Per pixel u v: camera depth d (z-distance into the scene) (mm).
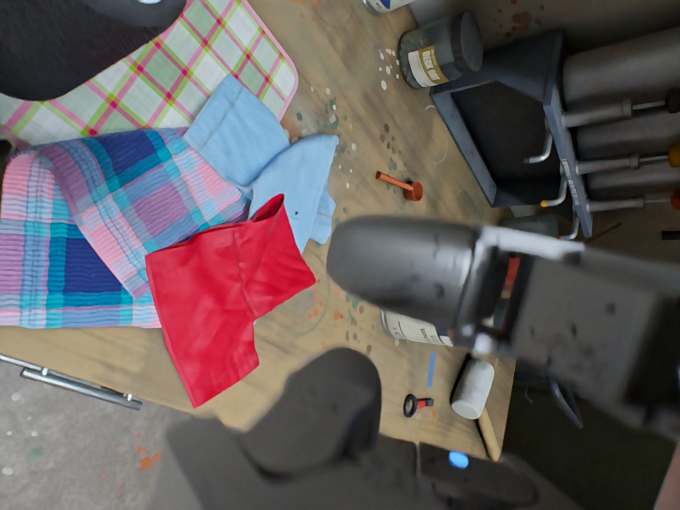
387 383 698
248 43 472
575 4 666
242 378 468
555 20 697
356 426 63
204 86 430
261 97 486
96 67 252
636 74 622
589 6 662
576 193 779
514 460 112
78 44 221
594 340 72
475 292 91
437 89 798
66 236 336
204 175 414
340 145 603
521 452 2662
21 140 313
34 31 218
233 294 456
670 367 71
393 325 672
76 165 316
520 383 2762
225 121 428
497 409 1092
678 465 54
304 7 546
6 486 1044
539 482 104
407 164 744
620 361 68
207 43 432
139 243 375
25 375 478
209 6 434
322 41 573
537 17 701
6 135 306
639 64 616
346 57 612
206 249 420
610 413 2510
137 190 370
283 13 518
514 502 95
